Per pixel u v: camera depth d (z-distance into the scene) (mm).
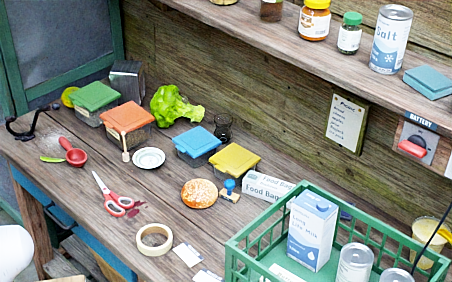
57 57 2063
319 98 1689
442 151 1201
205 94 2063
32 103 2073
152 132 1928
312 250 1437
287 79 1748
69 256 2370
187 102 1924
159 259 1506
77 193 1692
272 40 1406
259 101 1884
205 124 1969
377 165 1649
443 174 1224
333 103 1616
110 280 2207
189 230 1588
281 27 1460
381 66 1285
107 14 2140
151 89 2130
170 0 1577
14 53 1919
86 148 1855
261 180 1679
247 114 1949
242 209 1655
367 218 1405
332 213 1380
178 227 1596
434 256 1315
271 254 1520
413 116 1188
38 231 2163
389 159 1612
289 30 1448
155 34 2130
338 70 1303
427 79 1232
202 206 1639
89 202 1664
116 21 2172
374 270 1476
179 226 1599
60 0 1968
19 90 1998
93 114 1958
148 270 1477
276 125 1872
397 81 1272
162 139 1900
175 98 1893
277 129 1876
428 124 1171
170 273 1471
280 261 1502
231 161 1715
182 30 1999
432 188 1550
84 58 2153
